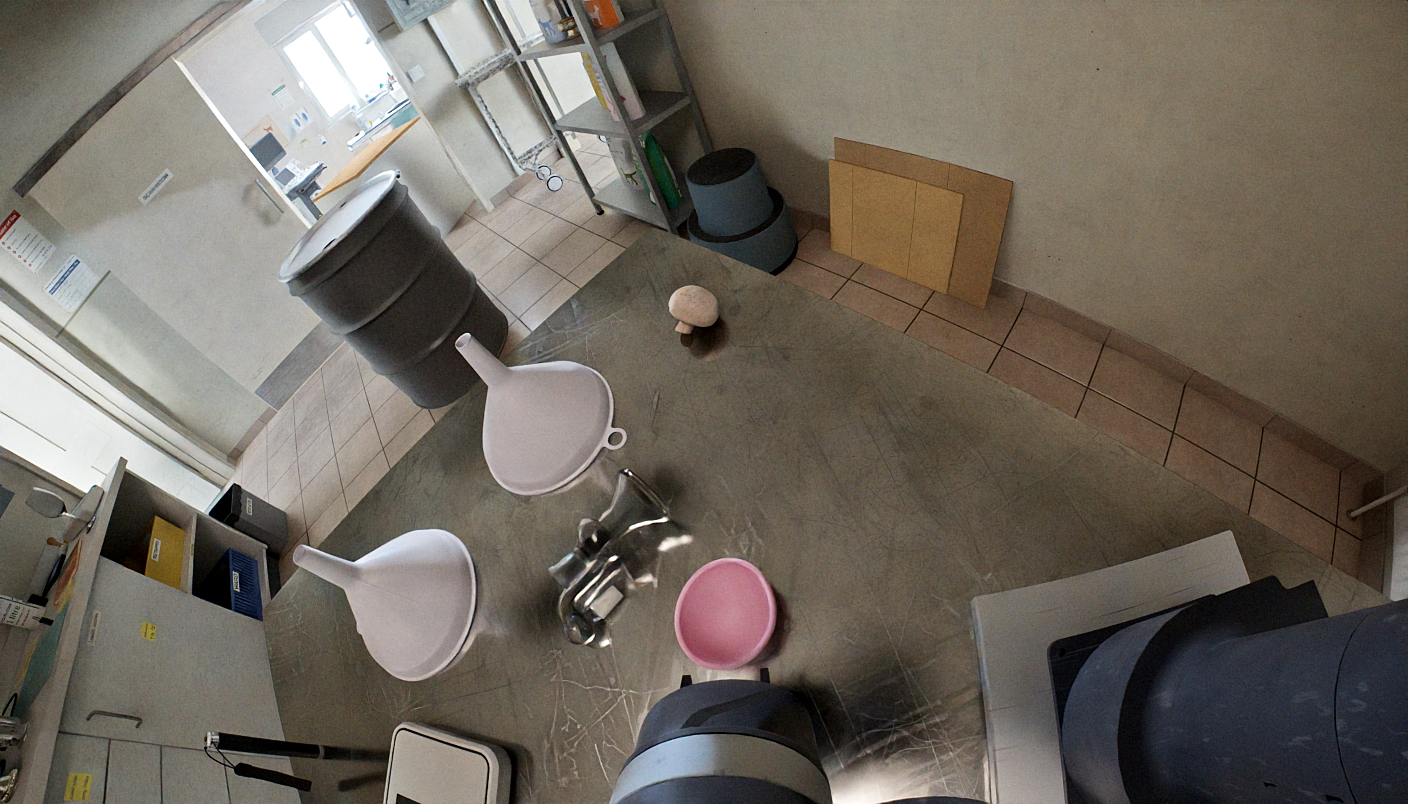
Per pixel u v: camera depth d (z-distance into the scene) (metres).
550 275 2.298
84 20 0.923
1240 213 0.648
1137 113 0.726
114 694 0.546
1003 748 0.184
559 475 0.402
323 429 2.165
